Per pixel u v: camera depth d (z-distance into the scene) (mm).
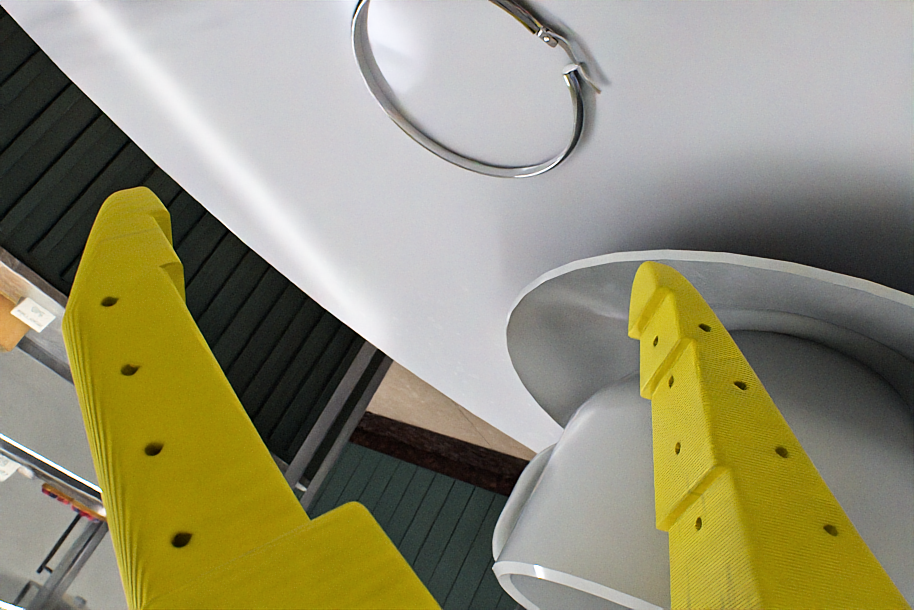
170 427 70
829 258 138
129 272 83
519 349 192
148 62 192
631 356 190
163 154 236
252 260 1540
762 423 89
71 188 1234
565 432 161
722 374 94
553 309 170
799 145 120
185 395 73
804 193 128
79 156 1228
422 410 2953
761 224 139
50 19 197
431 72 146
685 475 90
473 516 3155
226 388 75
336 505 3484
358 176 192
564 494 140
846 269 139
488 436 2840
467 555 3058
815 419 127
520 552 139
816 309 136
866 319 129
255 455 70
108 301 80
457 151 163
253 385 1587
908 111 106
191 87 193
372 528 56
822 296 126
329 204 212
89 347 75
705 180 136
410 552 3173
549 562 130
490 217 180
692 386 94
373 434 3658
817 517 81
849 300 123
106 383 72
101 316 78
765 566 74
